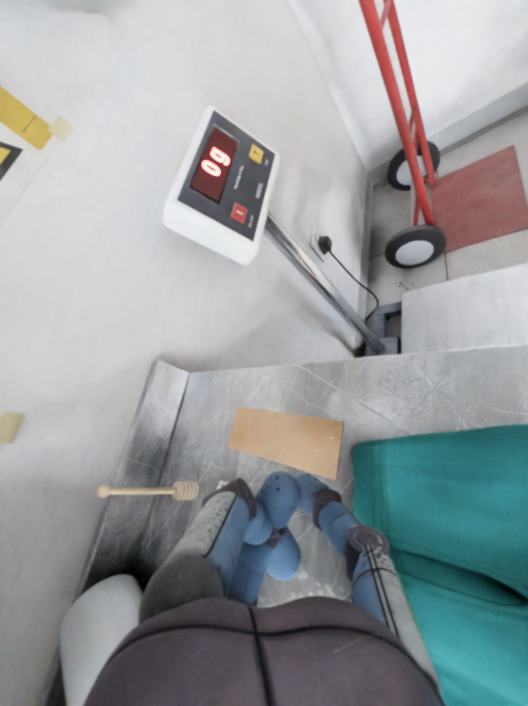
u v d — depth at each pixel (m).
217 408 0.337
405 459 0.161
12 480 0.271
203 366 0.464
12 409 0.275
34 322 0.295
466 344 0.733
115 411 0.351
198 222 0.363
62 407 0.308
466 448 0.141
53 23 0.330
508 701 0.109
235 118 0.583
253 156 0.429
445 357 0.181
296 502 0.123
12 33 0.298
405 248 0.921
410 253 0.936
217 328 0.495
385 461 0.168
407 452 0.162
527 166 0.872
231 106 0.576
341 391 0.226
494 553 0.120
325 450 0.215
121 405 0.357
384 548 0.105
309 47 0.912
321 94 0.953
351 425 0.209
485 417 0.155
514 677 0.096
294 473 0.228
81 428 0.320
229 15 0.597
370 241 1.220
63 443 0.306
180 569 0.059
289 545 0.127
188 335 0.446
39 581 0.279
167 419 0.382
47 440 0.295
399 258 0.970
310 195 0.819
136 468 0.344
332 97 1.032
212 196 0.376
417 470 0.155
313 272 0.573
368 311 1.092
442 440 0.152
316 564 0.189
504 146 0.950
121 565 0.320
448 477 0.144
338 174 1.007
